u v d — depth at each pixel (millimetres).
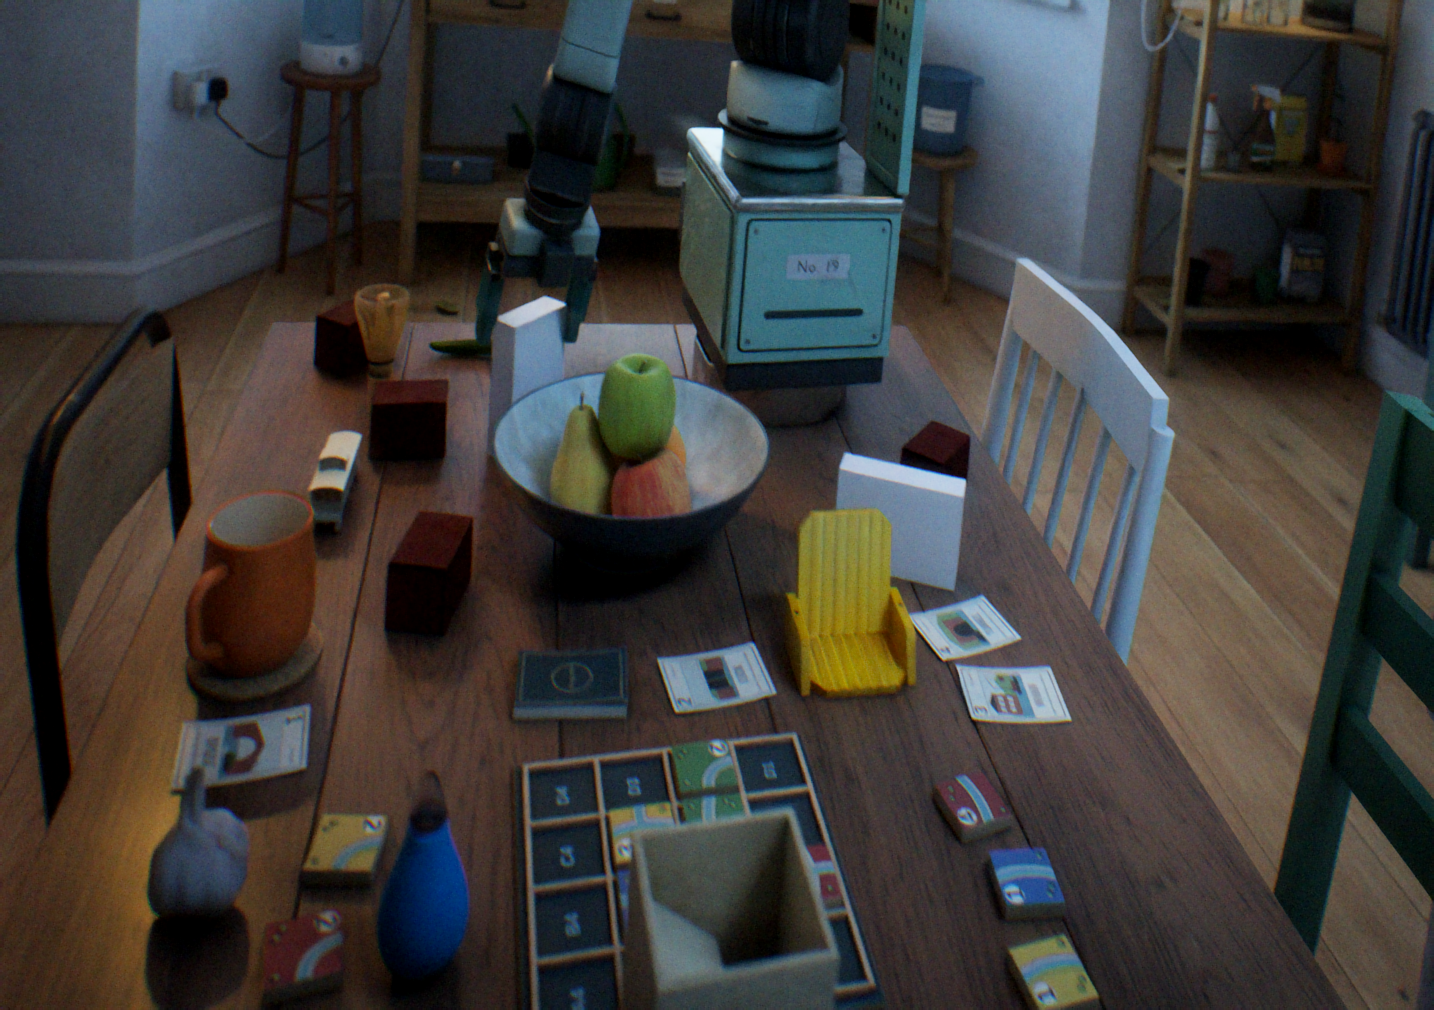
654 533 1096
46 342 3165
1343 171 3991
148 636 1014
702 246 1502
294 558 980
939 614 1172
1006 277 4262
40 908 778
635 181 4114
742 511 1293
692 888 629
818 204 1408
